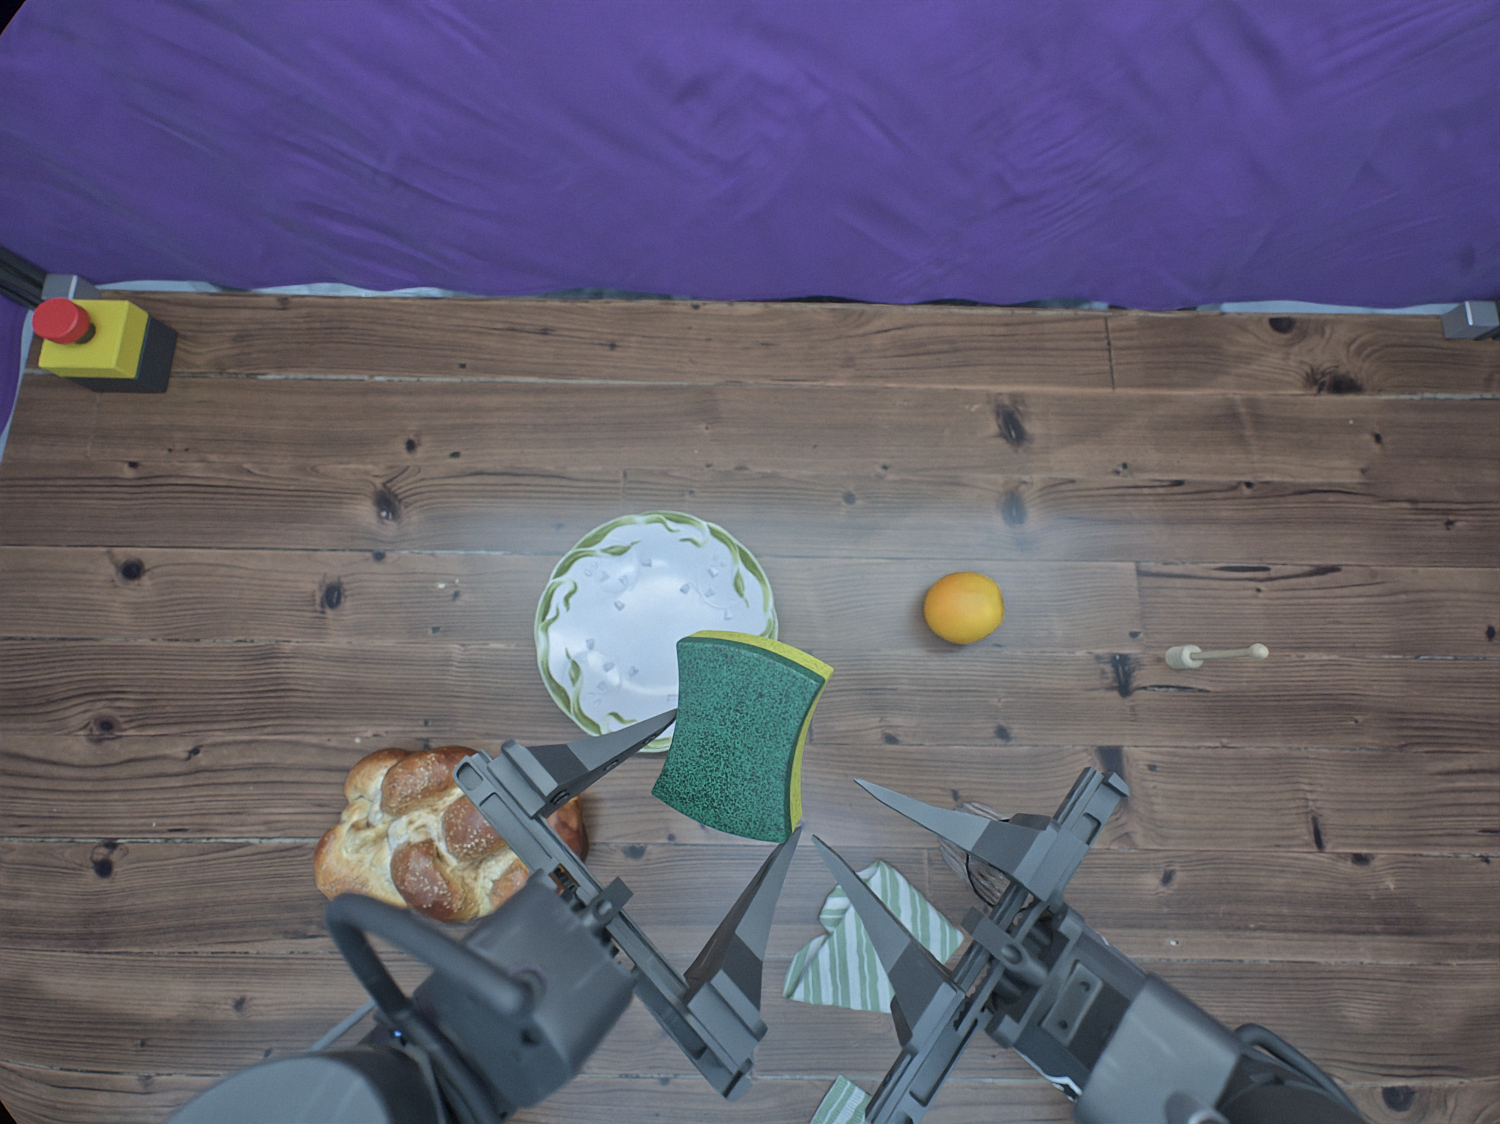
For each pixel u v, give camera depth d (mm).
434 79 447
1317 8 397
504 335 671
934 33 407
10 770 584
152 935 560
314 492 637
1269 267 632
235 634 610
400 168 516
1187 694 610
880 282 651
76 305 588
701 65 427
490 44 427
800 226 580
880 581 627
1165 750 600
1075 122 469
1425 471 656
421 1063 210
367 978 200
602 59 429
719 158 501
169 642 608
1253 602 628
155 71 441
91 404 651
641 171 520
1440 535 643
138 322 625
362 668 605
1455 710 611
